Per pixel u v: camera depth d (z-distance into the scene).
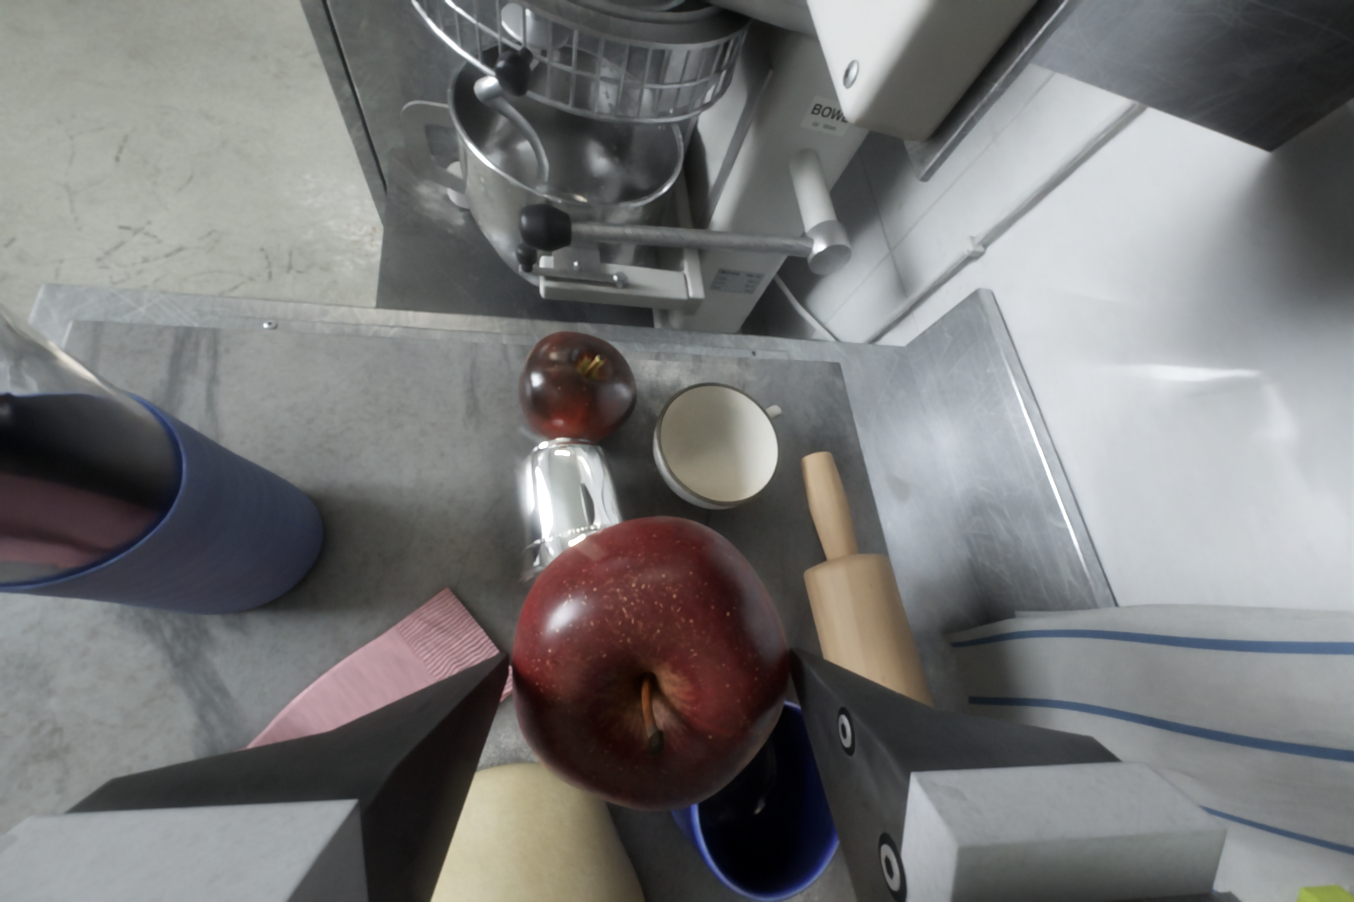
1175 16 0.199
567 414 0.281
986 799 0.065
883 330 0.588
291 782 0.066
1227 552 0.301
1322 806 0.223
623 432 0.361
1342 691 0.219
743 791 0.294
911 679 0.287
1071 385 0.386
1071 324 0.385
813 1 0.143
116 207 1.144
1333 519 0.261
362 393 0.311
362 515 0.288
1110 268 0.358
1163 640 0.282
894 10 0.112
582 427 0.287
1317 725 0.225
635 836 0.275
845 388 0.449
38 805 0.210
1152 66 0.218
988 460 0.434
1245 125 0.256
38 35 1.225
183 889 0.050
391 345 0.328
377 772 0.068
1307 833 0.230
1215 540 0.306
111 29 1.292
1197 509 0.314
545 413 0.282
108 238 1.115
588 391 0.282
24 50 1.201
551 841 0.237
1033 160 0.410
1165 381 0.329
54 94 1.188
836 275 0.675
